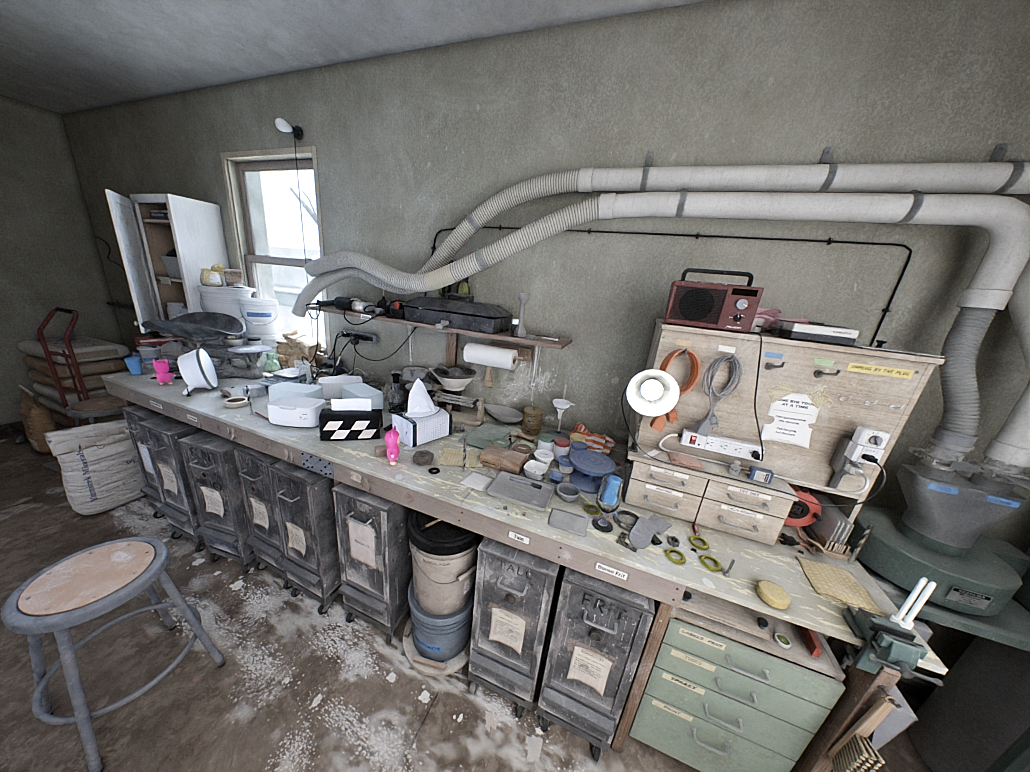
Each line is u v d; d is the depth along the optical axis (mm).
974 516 997
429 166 1674
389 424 1641
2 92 2389
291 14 1401
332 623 1566
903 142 1067
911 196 960
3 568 1652
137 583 1055
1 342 2666
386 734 1203
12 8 1502
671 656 1056
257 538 1698
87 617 960
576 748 1217
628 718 1152
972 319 979
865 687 839
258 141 2029
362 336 2085
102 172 2707
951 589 967
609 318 1551
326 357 2288
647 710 1152
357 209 1898
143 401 1780
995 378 1132
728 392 1083
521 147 1494
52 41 1730
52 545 1809
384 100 1669
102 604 982
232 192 2239
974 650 1195
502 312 1585
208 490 1646
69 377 2602
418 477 1229
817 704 924
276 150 1993
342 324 2173
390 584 1389
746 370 1048
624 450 1617
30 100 2488
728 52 1163
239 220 2320
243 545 1712
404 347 2036
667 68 1236
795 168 1109
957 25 964
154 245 2338
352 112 1750
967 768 1154
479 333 1534
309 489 1362
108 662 1323
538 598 1097
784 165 1125
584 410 1716
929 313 1151
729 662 962
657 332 1288
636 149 1338
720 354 1063
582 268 1536
